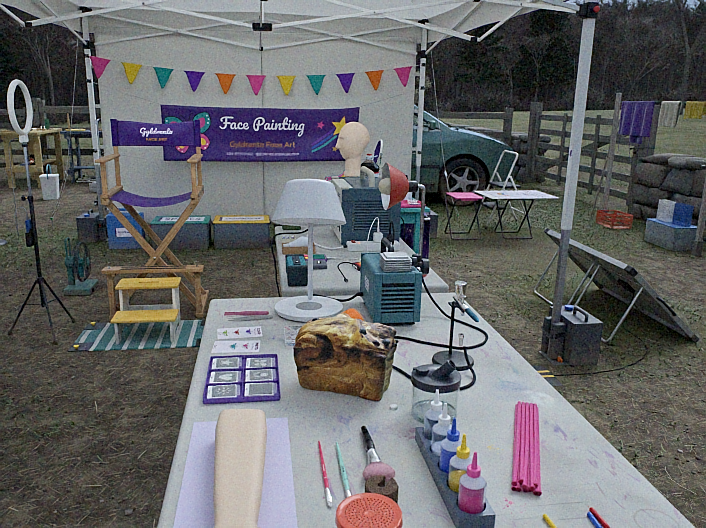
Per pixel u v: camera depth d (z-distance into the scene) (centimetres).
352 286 193.1
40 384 283.1
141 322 327.9
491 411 116.5
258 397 118.2
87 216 553.4
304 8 537.3
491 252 550.4
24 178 965.7
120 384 285.0
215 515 80.4
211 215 582.0
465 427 110.6
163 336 342.5
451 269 490.3
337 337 117.6
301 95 565.0
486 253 546.4
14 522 191.0
